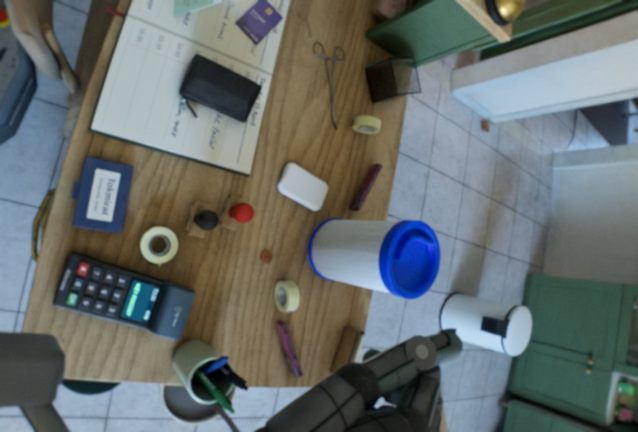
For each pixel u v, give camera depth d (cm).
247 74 63.8
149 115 55.1
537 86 188.2
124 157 54.2
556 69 167.8
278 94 68.4
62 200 49.6
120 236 54.0
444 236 211.2
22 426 103.4
